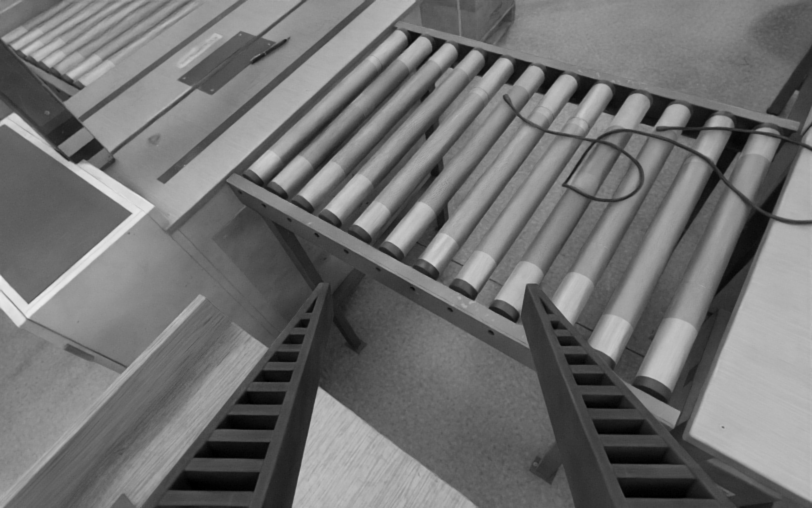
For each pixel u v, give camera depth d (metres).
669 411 0.581
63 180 0.937
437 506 0.572
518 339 0.664
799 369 0.576
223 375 0.717
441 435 1.433
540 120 0.892
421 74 1.027
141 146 1.044
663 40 2.289
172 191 0.944
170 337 0.670
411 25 1.155
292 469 0.119
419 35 1.167
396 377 1.558
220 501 0.097
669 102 0.908
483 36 2.343
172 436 0.676
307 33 1.197
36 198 0.919
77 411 1.677
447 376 1.532
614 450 0.109
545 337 0.145
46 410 1.699
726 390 0.576
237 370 0.718
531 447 1.374
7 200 0.930
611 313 0.659
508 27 2.540
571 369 0.130
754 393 0.570
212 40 1.252
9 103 0.831
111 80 1.223
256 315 1.251
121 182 0.985
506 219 0.773
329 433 0.643
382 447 0.621
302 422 0.129
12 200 0.927
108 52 1.330
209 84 1.138
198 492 0.098
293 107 1.034
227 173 0.949
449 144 0.919
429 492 0.582
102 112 1.145
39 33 1.475
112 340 0.909
